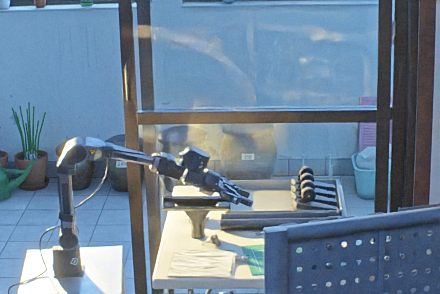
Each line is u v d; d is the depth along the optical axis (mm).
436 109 3879
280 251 2029
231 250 3367
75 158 3116
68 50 5595
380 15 3803
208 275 3192
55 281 3214
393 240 2094
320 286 2088
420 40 3788
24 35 5578
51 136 5760
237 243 3423
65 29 5558
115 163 5523
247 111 3948
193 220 3447
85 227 5161
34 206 5441
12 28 5569
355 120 3939
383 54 3850
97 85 5652
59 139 5763
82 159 3120
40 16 5540
